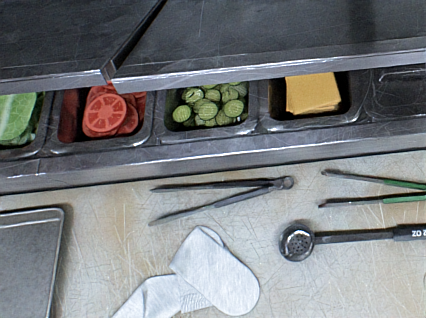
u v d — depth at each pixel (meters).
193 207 0.796
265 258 0.762
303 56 0.535
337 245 0.769
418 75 0.796
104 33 0.591
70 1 0.694
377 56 0.535
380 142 0.767
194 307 0.725
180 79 0.529
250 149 0.738
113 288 0.745
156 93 0.784
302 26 0.596
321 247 0.768
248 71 0.531
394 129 0.749
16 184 0.761
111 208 0.797
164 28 0.616
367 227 0.780
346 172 0.818
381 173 0.817
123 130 0.794
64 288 0.746
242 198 0.781
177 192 0.807
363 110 0.768
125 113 0.775
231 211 0.793
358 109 0.766
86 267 0.758
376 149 0.808
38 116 0.817
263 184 0.793
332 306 0.732
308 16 0.618
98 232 0.781
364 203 0.777
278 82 0.842
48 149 0.746
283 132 0.749
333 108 0.792
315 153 0.788
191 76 0.528
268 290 0.742
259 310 0.731
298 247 0.767
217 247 0.761
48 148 0.743
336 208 0.793
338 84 0.936
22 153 0.740
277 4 0.655
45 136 0.755
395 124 0.753
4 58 0.551
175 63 0.541
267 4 0.657
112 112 0.776
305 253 0.763
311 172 0.819
